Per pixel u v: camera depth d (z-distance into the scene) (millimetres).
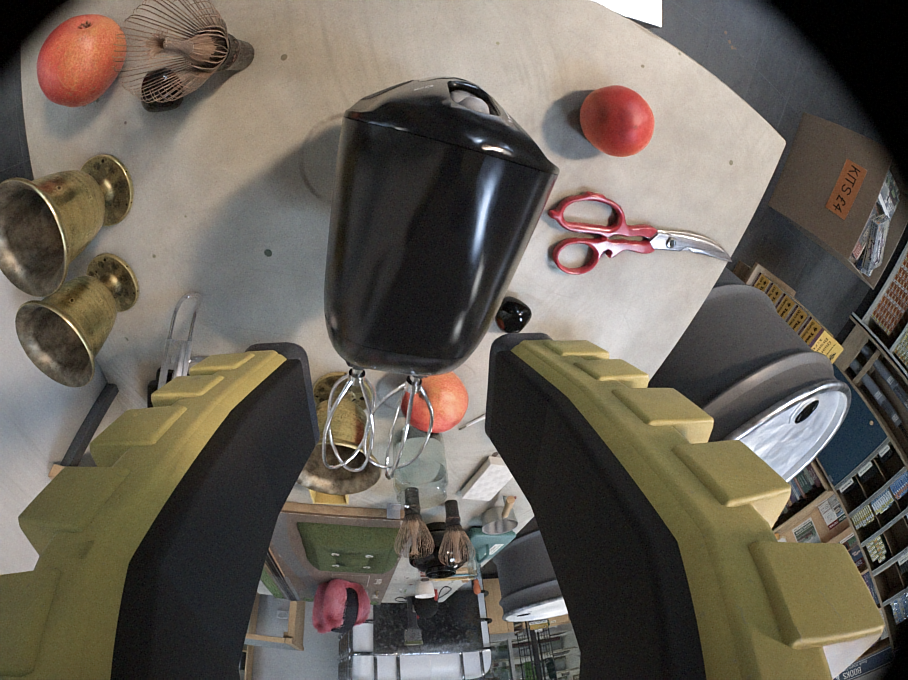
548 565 1341
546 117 204
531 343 61
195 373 54
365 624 2011
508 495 633
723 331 529
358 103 96
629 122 164
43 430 259
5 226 125
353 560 704
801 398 373
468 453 522
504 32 156
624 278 312
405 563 899
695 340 567
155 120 174
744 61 462
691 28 447
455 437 491
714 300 572
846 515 1130
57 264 175
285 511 600
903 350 781
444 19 150
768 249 977
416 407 348
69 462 287
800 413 432
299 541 702
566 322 353
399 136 73
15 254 144
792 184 685
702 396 522
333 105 196
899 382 907
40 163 159
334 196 101
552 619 3460
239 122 194
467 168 74
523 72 179
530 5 137
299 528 637
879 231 416
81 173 155
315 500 519
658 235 266
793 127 564
